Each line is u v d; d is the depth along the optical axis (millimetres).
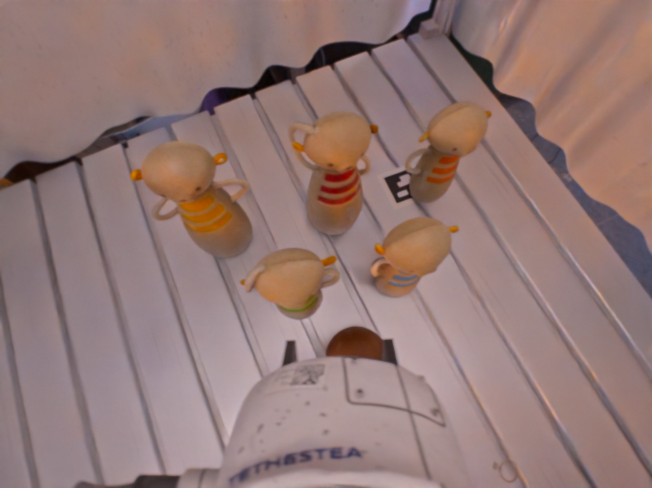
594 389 372
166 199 302
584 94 388
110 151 460
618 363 369
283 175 446
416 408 106
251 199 448
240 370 369
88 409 357
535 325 383
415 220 274
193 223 319
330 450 89
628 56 334
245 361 372
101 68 398
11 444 346
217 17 391
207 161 267
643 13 303
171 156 254
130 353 383
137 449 345
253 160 454
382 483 70
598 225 1301
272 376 121
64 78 391
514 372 367
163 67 405
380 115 476
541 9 384
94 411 356
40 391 363
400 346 377
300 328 383
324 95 487
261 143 462
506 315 387
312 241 417
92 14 334
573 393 360
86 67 390
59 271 406
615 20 334
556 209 429
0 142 418
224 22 398
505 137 464
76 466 340
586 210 1321
